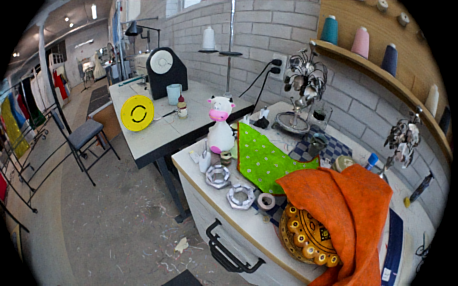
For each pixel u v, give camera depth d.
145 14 1.151
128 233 0.791
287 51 0.487
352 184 0.156
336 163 0.253
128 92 0.782
